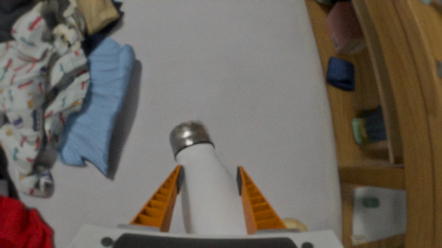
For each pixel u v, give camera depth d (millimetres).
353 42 676
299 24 423
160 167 390
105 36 415
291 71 409
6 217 332
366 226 697
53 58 358
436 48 250
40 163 391
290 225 363
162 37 418
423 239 276
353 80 752
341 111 747
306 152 392
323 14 792
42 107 344
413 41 275
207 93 405
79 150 381
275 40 416
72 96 359
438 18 257
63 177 388
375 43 411
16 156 338
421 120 290
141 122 400
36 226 361
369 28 419
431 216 264
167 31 420
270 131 396
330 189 387
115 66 373
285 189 385
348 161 727
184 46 416
